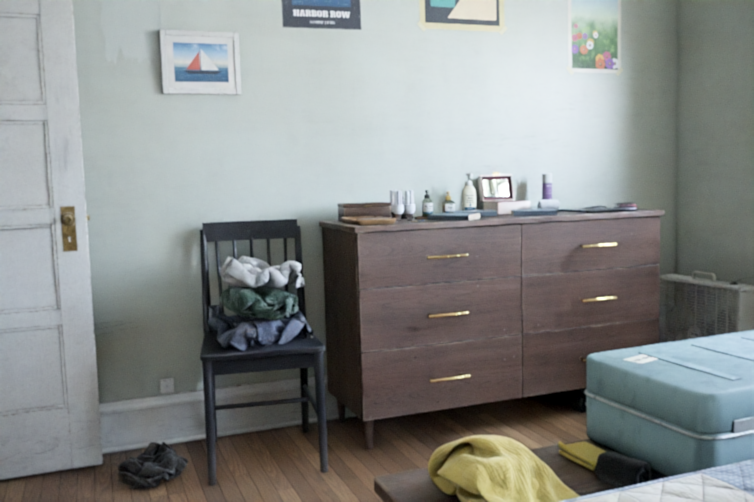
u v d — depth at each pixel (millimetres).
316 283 3190
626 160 3708
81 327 2715
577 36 3548
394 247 2798
